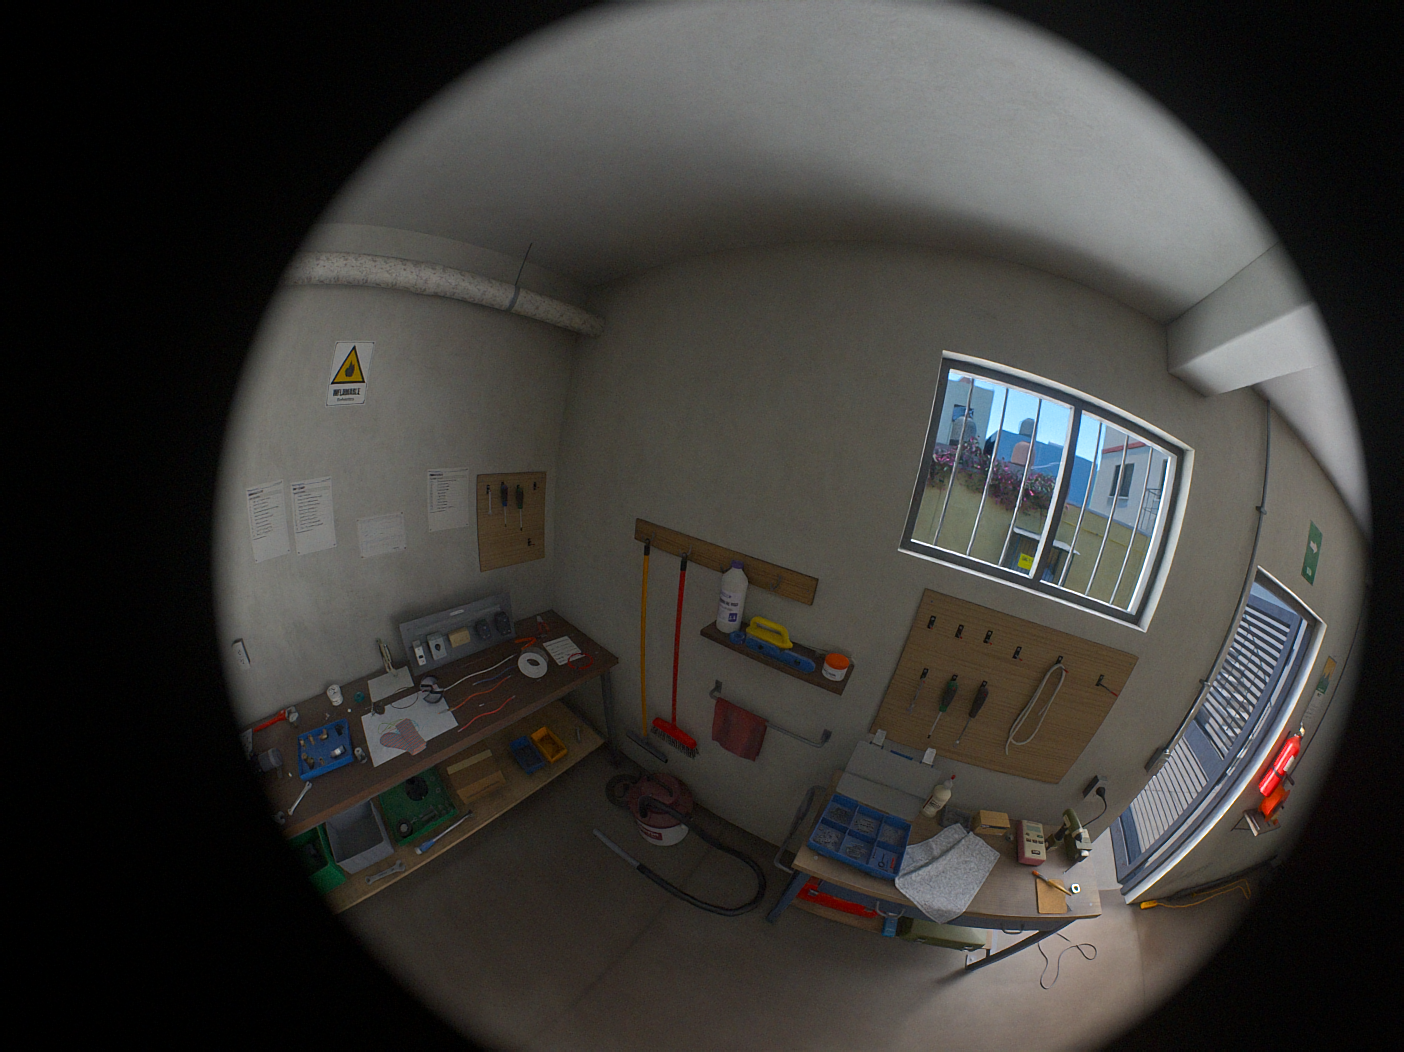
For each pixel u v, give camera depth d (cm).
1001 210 44.1
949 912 55.8
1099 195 22.1
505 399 109.7
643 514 128.9
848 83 19.3
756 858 131.6
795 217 71.3
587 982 41.6
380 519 66.7
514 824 99.7
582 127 24.3
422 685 71.5
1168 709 61.6
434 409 78.6
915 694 94.1
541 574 158.4
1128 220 22.7
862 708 107.2
